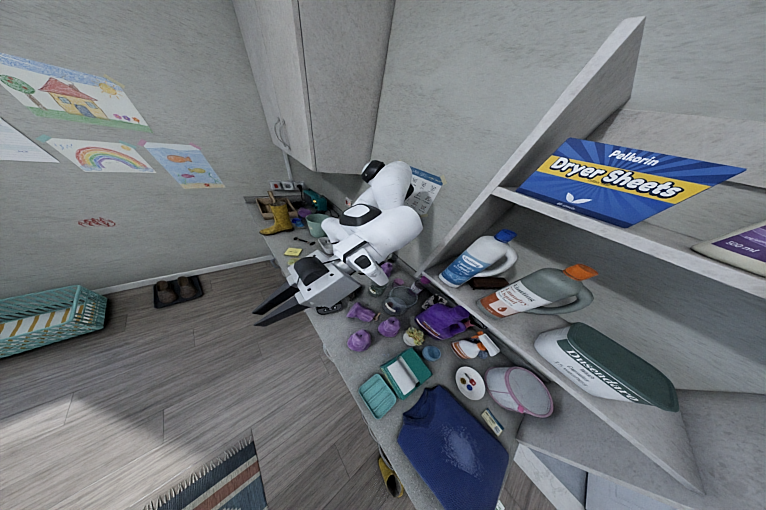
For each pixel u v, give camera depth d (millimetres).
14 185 749
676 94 270
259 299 1521
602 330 465
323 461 891
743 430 299
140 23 624
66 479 715
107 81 675
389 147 757
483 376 653
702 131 261
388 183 432
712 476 277
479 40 408
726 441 299
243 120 955
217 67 779
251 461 842
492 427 534
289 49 509
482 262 408
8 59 563
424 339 722
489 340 560
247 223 1450
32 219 848
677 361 387
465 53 437
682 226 313
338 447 939
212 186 1119
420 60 520
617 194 221
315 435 956
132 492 723
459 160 558
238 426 924
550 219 449
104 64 648
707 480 277
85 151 773
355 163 858
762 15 213
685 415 356
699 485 274
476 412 558
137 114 767
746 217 269
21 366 931
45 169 758
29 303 1103
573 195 249
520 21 352
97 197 901
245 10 613
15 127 654
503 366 701
